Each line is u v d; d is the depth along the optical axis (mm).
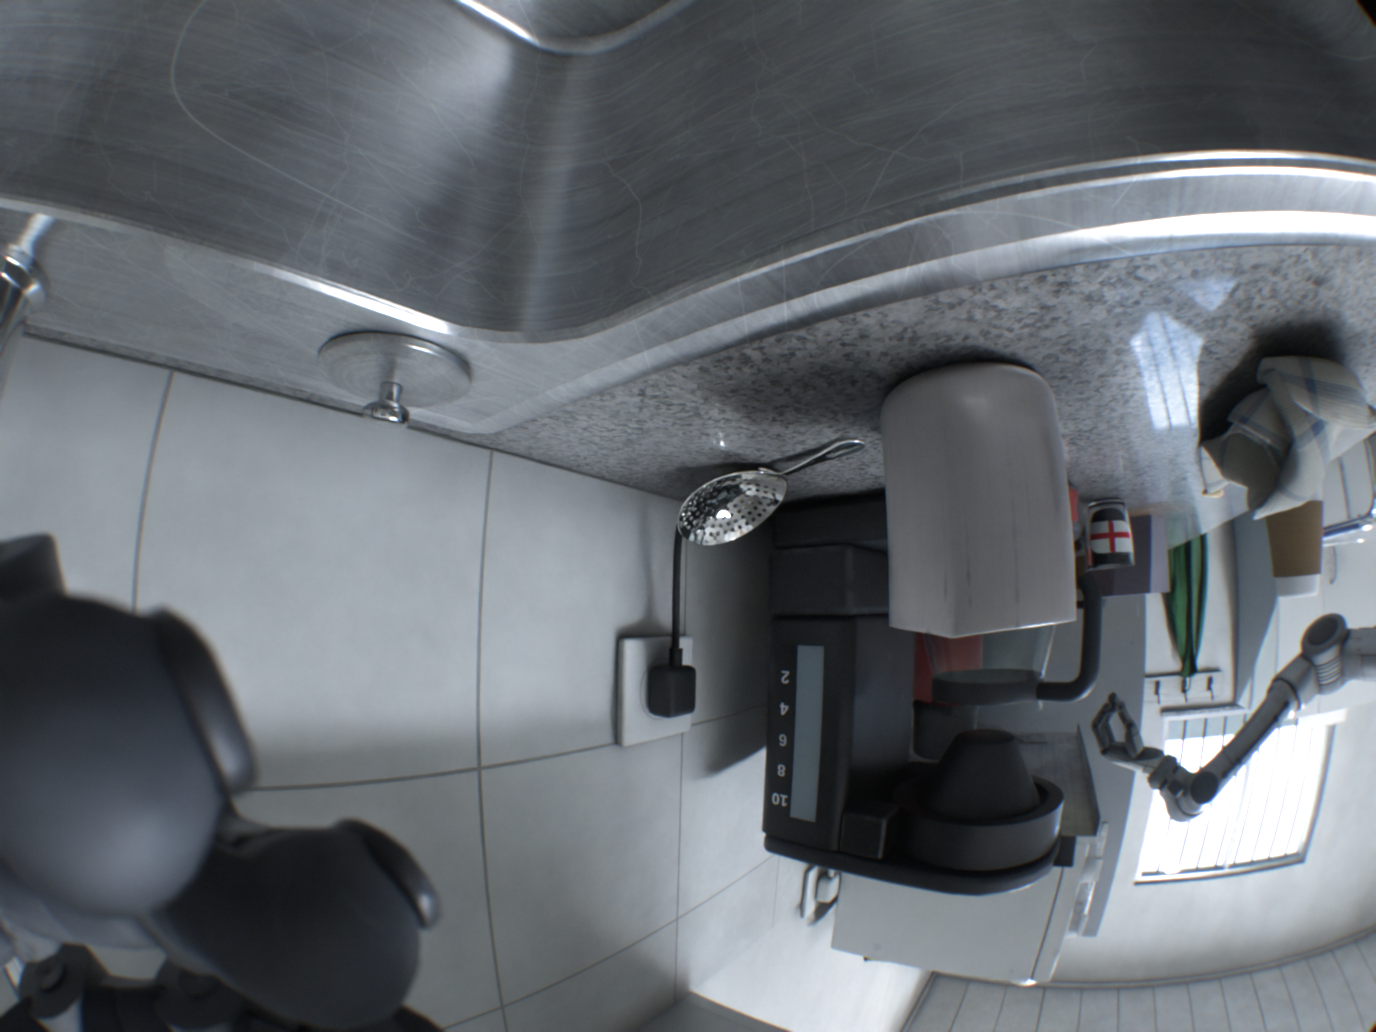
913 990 1426
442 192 161
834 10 116
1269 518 229
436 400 212
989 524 164
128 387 145
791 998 598
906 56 102
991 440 167
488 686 300
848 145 115
